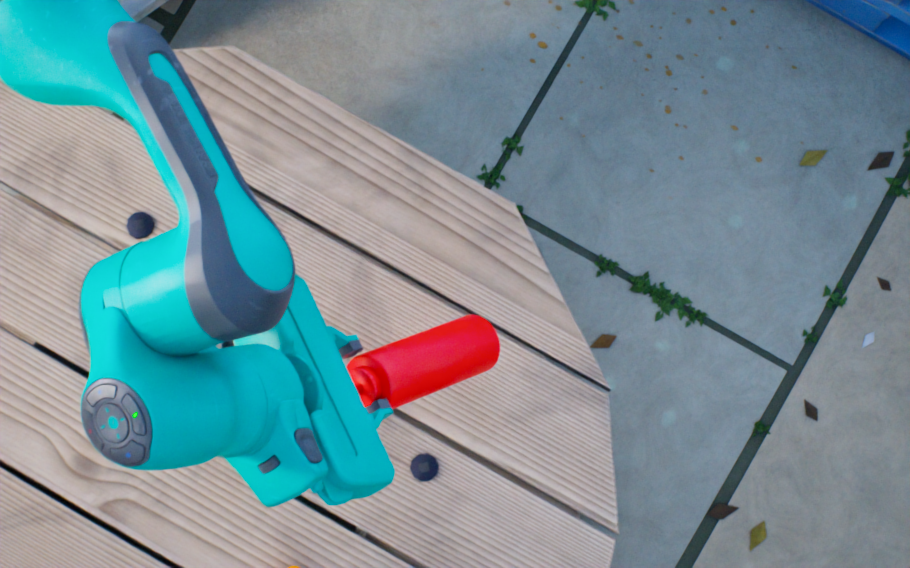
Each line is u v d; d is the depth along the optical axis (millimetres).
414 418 2018
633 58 2623
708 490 2565
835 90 2621
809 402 2578
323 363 1734
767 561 2556
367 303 2027
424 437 2013
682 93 2619
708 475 2567
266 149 2043
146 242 1581
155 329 1558
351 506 2006
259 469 1653
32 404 2014
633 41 2626
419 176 2041
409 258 2032
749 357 2584
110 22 1568
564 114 2615
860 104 2619
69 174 2039
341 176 2040
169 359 1577
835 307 2593
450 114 2614
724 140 2613
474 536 2003
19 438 2010
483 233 2035
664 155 2610
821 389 2580
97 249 2031
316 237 2034
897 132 2616
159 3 2510
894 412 2577
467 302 2028
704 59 2624
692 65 2623
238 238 1526
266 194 2040
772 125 2615
